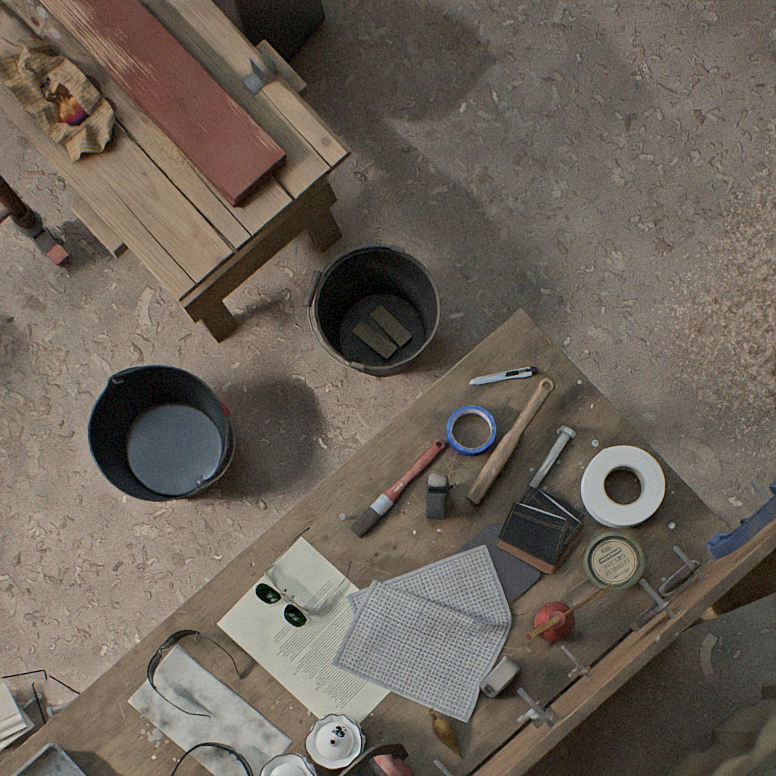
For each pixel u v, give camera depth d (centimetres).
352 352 393.5
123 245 335.6
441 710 301.6
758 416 392.4
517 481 305.0
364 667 302.0
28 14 335.5
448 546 304.1
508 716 301.9
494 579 302.9
